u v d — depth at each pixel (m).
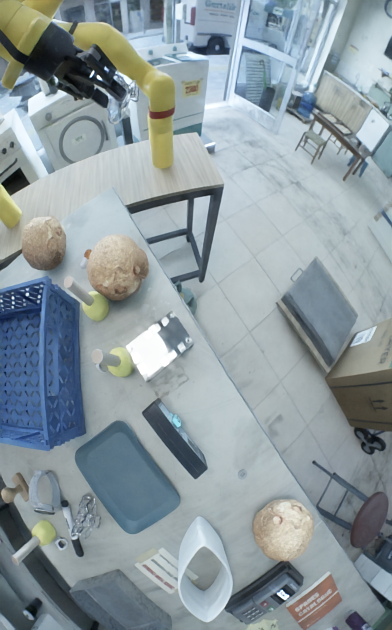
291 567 0.233
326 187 1.991
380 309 1.545
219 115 2.286
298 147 2.212
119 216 0.474
